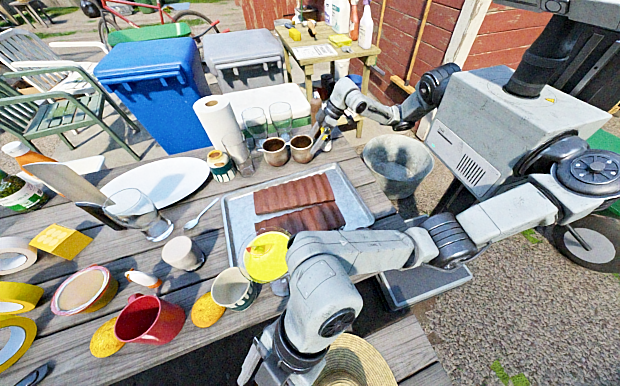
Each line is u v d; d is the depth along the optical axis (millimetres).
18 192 654
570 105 406
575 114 386
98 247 617
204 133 1559
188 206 709
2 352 448
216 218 679
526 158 397
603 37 393
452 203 854
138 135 2192
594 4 275
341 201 716
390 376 669
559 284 1258
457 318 1149
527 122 381
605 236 1150
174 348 466
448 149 569
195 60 1390
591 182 327
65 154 2005
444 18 1549
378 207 704
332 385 583
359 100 640
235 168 823
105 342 444
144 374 1006
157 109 1348
